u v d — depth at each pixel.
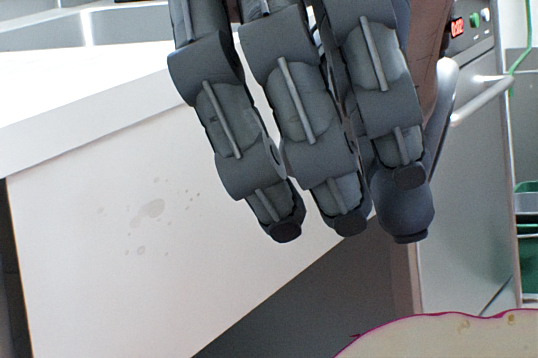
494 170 2.858
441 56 0.794
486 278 2.786
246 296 1.736
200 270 1.626
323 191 0.396
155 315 1.527
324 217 0.402
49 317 1.341
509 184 2.947
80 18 2.461
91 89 1.414
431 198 0.417
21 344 2.463
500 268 2.881
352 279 2.466
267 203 0.403
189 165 1.607
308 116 0.387
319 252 1.952
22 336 2.466
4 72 1.719
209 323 1.644
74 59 1.771
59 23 2.405
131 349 1.479
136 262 1.493
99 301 1.423
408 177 0.397
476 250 2.727
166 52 1.725
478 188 2.750
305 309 2.515
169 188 1.563
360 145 0.433
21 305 2.466
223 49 0.394
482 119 2.787
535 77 3.469
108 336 1.438
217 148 0.402
